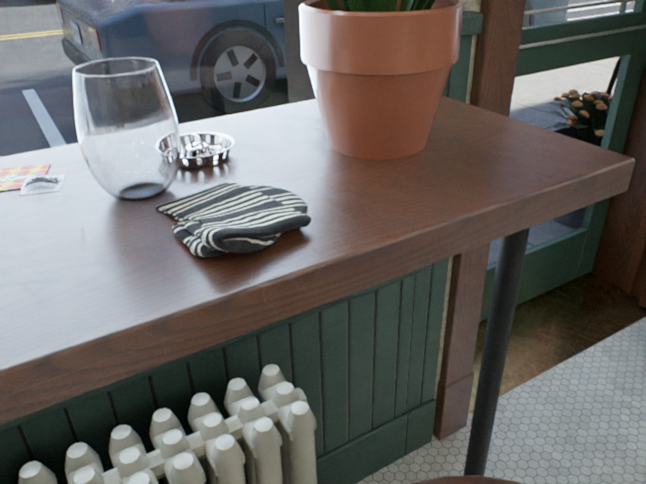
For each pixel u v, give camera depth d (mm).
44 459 877
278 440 846
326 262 431
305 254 440
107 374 369
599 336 1811
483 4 953
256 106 4426
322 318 1068
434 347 1302
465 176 566
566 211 571
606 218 2015
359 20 519
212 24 3989
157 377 925
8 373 333
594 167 580
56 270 427
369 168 590
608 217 2007
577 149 625
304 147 649
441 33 539
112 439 823
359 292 1058
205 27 3973
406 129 592
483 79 1006
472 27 928
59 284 410
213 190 532
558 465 1395
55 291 403
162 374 927
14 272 426
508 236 651
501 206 512
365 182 559
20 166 611
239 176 578
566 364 1708
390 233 467
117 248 454
